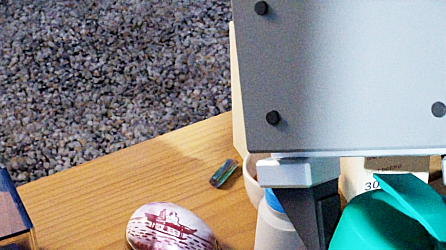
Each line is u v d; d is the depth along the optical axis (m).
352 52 0.466
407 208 0.493
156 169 0.987
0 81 2.593
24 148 2.399
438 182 0.962
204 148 1.008
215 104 2.506
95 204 0.954
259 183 0.514
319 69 0.476
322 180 0.508
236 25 0.496
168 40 2.722
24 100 2.532
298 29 0.479
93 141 2.415
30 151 2.387
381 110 0.462
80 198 0.961
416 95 0.452
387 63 0.458
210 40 2.692
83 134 2.429
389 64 0.457
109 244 0.916
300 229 0.510
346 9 0.465
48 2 2.847
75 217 0.942
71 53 2.671
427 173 0.927
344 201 0.948
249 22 0.492
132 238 0.881
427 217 0.490
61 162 2.364
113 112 2.492
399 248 0.469
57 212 0.948
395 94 0.457
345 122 0.472
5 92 2.557
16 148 2.410
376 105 0.463
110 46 2.718
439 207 0.499
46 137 2.432
